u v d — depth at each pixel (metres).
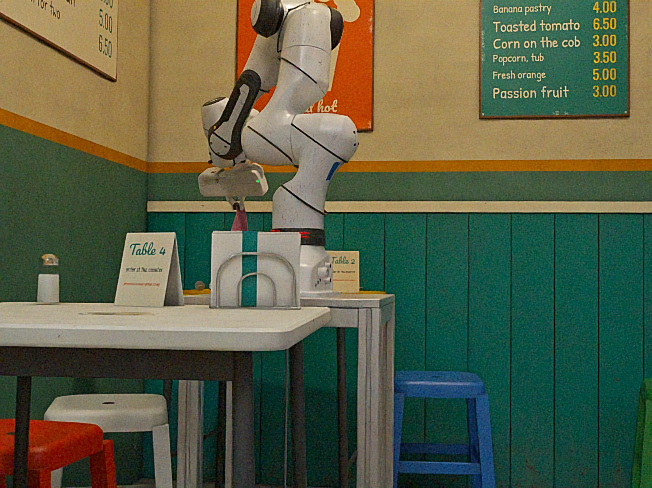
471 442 2.843
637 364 2.942
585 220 2.986
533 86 3.028
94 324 0.962
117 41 2.902
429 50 3.100
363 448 1.587
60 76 2.507
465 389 2.588
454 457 3.021
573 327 2.978
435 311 3.049
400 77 3.111
